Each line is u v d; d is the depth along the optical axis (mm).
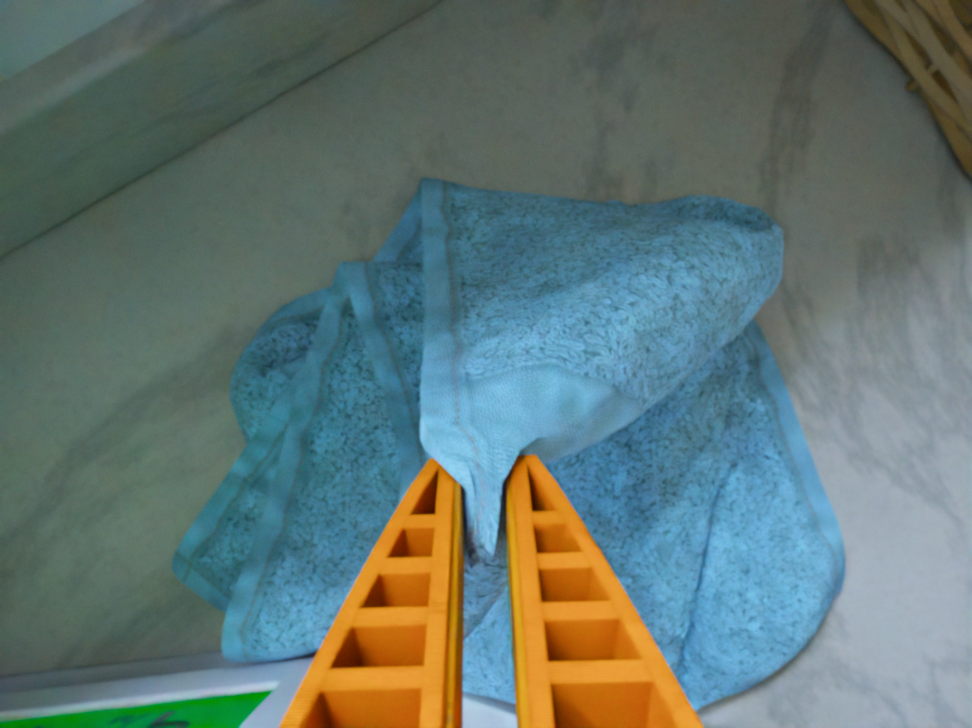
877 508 251
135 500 259
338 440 237
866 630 247
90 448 262
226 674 222
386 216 268
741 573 241
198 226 269
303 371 232
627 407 157
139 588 256
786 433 251
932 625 246
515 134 269
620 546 232
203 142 273
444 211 218
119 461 261
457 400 136
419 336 224
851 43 269
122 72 218
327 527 236
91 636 254
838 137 266
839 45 269
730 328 187
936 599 247
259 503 247
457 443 121
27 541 259
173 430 261
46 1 198
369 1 250
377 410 237
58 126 224
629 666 88
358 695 87
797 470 249
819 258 261
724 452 250
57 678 250
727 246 185
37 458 262
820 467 253
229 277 267
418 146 270
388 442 237
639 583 229
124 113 235
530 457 127
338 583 227
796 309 259
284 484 237
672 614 225
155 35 215
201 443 261
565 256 186
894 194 263
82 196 261
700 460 233
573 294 165
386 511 237
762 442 251
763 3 272
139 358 265
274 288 266
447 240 207
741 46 270
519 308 166
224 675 221
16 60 210
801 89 268
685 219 200
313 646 219
